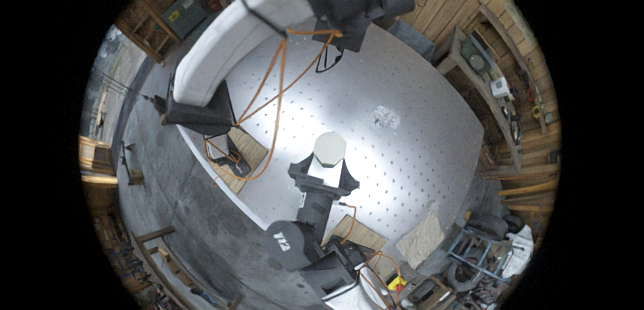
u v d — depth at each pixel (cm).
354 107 57.4
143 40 76.9
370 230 49.5
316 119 56.6
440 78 60.8
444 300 61.8
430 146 55.6
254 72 59.6
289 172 23.6
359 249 45.5
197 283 83.0
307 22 64.4
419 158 55.1
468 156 55.0
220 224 124.0
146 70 159.3
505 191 106.0
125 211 109.5
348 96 58.0
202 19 164.0
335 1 9.1
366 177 55.0
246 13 8.3
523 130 52.5
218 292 106.9
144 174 127.6
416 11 84.9
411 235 49.9
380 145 55.5
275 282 115.5
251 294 110.6
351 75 59.4
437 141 55.9
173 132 137.2
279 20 10.4
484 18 29.1
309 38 62.4
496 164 81.3
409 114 57.4
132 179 97.9
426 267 116.0
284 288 114.4
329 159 30.2
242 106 57.3
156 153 133.0
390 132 56.2
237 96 58.0
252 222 125.6
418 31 104.9
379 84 59.0
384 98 58.1
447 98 59.2
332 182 53.6
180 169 131.0
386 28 130.2
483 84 55.8
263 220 51.3
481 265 61.2
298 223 18.4
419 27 99.6
